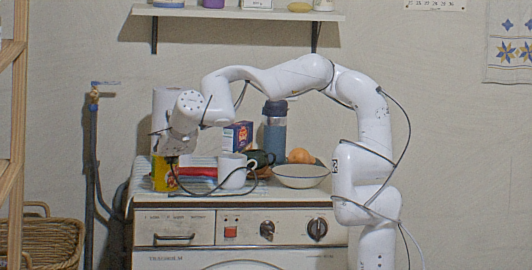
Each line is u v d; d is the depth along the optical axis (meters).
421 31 3.837
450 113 3.881
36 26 3.568
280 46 3.738
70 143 3.617
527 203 3.966
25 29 2.887
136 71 3.644
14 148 2.903
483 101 3.903
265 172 3.376
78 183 3.632
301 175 3.336
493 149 3.924
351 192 2.753
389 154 2.827
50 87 3.591
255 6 3.604
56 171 3.614
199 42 3.680
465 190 3.913
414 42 3.835
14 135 2.900
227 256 3.117
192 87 3.686
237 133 3.431
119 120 3.645
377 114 2.824
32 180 3.601
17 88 2.893
